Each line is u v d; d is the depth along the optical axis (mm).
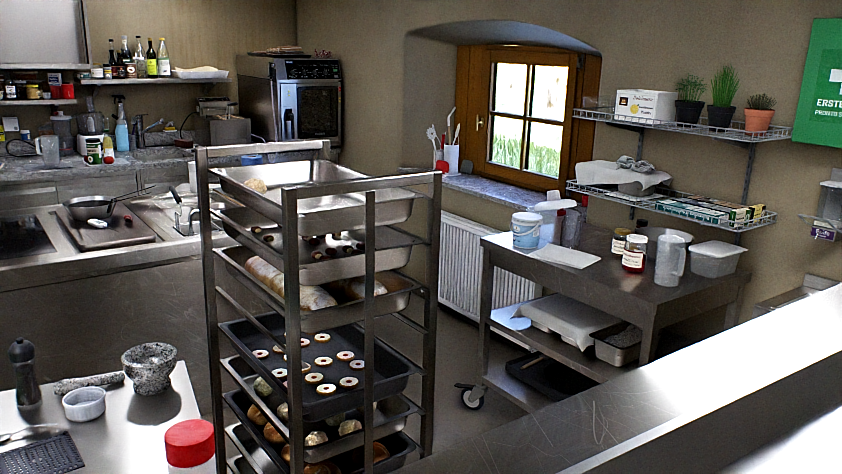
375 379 1689
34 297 2557
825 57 2229
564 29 3297
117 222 3004
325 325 1437
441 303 4492
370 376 1503
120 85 4955
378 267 1484
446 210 4302
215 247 2899
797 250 2530
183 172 4678
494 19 3695
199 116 5156
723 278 2571
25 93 4454
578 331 2714
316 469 1605
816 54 2251
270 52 5057
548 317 2847
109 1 4777
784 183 2534
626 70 3037
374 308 1504
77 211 2975
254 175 1780
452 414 3228
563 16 3290
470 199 4086
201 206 1717
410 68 4475
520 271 2856
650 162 3003
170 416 1538
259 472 1737
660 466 215
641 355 2389
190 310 2944
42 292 2569
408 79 4494
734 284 2586
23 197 4127
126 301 2768
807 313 398
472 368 3688
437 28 4177
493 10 3686
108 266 2653
